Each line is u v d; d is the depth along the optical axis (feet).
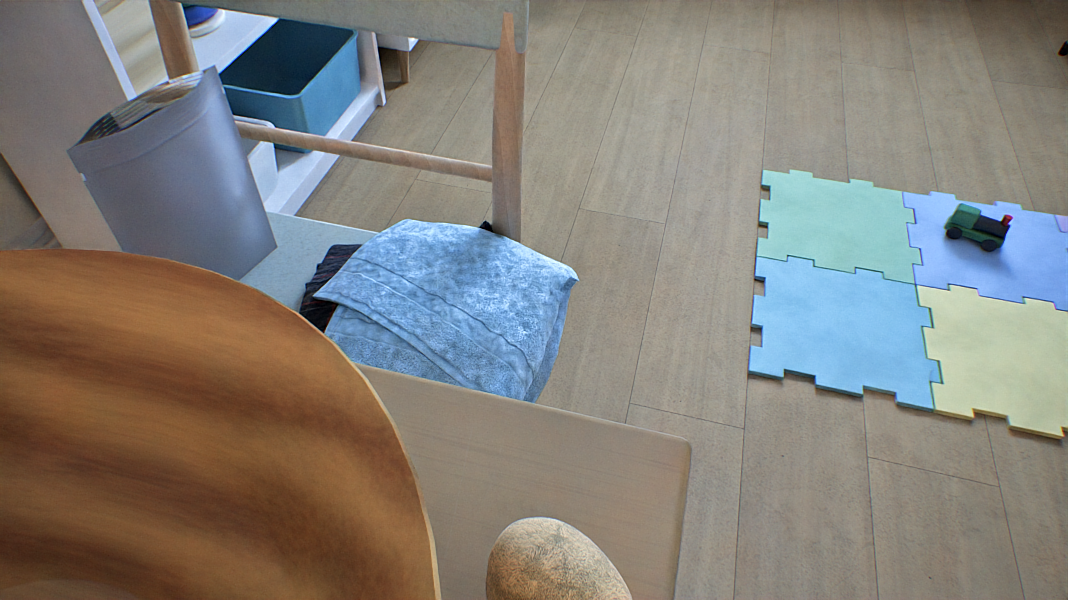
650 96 6.099
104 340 0.812
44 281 0.801
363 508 0.652
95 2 3.277
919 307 4.398
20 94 3.424
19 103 3.471
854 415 3.887
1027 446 3.771
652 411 3.888
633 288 4.528
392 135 5.661
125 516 0.815
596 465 0.934
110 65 3.141
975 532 3.442
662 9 7.223
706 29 6.937
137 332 0.806
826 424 3.845
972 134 5.737
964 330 4.274
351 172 5.325
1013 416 3.860
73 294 0.805
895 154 5.546
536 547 0.701
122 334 0.809
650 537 0.868
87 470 0.827
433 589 0.545
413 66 6.401
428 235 2.346
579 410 3.887
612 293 4.496
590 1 7.333
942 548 3.385
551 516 0.885
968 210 4.711
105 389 0.821
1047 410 3.890
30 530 0.815
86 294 0.804
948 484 3.613
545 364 2.186
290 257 2.558
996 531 3.447
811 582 3.264
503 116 2.106
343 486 0.680
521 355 2.035
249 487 0.774
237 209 2.305
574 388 3.988
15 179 3.989
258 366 0.761
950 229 4.793
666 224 4.958
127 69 3.463
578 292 4.499
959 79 6.316
